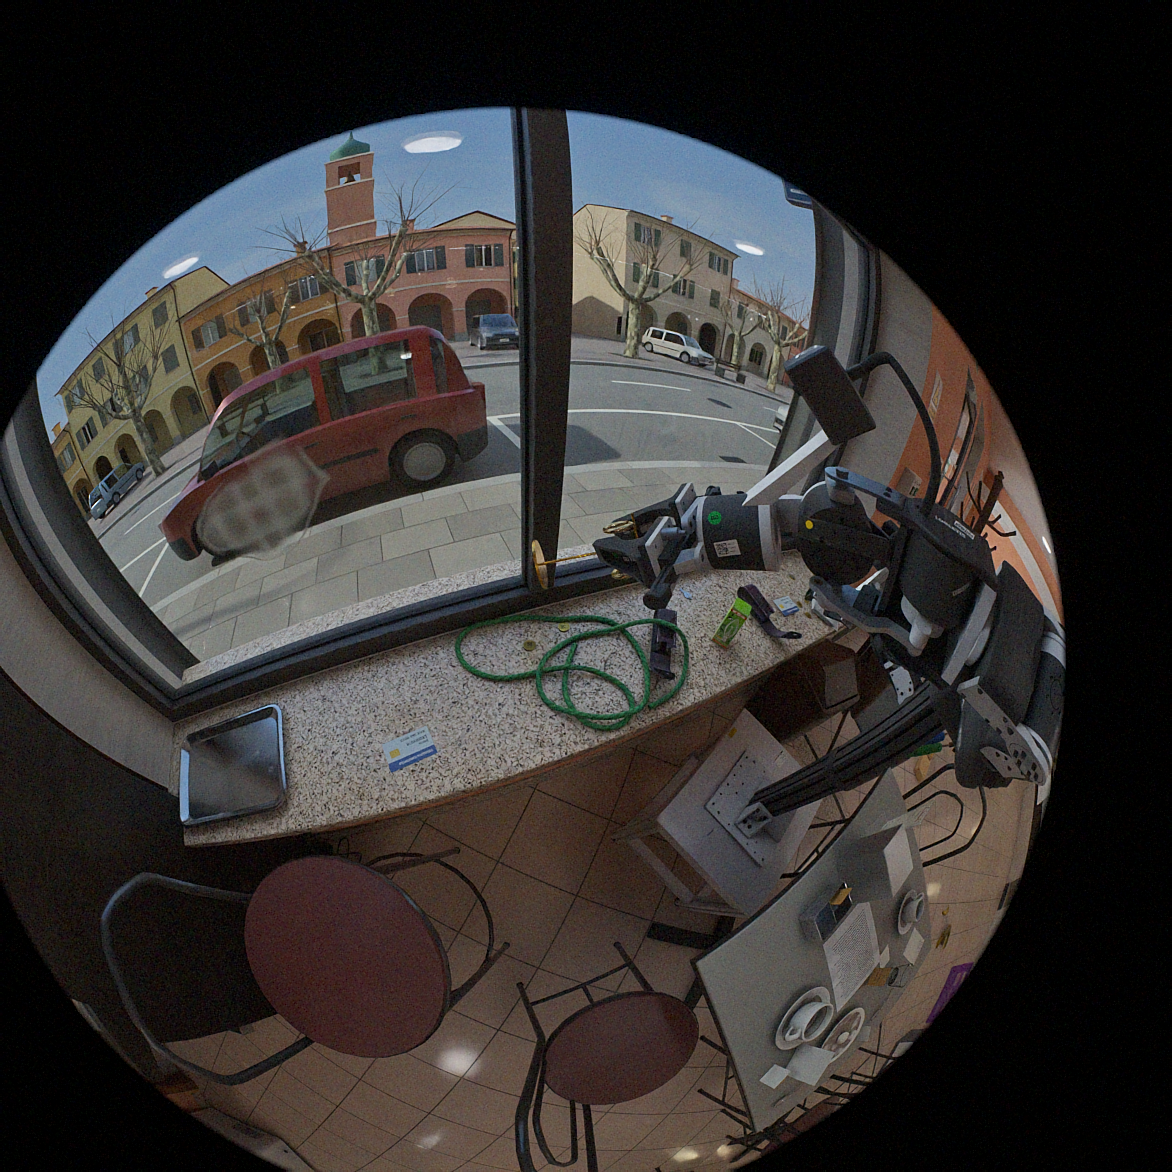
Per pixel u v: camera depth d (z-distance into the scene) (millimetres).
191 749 536
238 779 510
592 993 793
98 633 325
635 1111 393
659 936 874
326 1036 266
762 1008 257
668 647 620
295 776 524
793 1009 223
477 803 1209
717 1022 269
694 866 682
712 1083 405
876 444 407
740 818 675
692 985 741
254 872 611
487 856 1101
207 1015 189
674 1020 434
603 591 742
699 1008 685
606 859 1077
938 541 62
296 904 407
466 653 659
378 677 635
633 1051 395
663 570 211
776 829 625
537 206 125
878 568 383
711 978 322
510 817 1178
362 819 501
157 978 151
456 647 655
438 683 625
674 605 718
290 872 439
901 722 278
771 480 154
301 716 590
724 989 304
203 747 541
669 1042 394
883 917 266
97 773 255
